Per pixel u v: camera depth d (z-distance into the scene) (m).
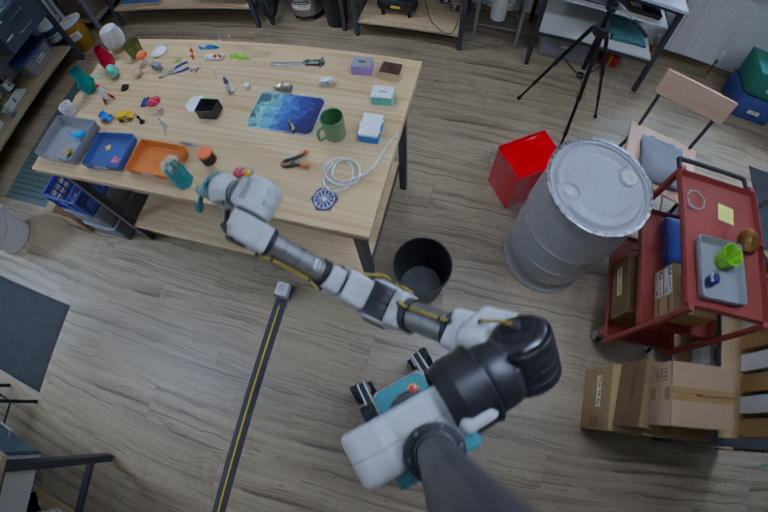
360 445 0.526
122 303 2.119
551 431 1.838
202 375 1.973
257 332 2.049
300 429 1.875
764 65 2.120
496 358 0.563
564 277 1.819
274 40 2.825
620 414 1.521
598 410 1.689
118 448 1.833
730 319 1.500
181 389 1.947
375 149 1.351
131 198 2.168
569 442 1.815
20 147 2.606
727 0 2.031
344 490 1.771
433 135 2.453
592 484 1.737
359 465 0.520
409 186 2.328
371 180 1.308
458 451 0.337
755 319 1.147
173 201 2.091
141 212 2.075
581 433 1.827
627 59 2.702
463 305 2.074
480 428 0.548
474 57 2.696
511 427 1.854
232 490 1.771
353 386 1.876
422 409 0.560
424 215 2.260
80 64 2.906
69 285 2.167
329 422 1.886
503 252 2.171
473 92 2.575
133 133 1.428
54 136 1.448
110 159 1.384
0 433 1.307
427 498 0.246
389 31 2.814
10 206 2.404
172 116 1.446
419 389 1.550
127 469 1.795
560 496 1.727
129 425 1.878
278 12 2.953
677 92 1.636
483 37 2.774
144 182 1.341
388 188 2.075
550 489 1.741
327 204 1.277
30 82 2.623
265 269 2.171
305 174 1.324
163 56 1.583
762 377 1.282
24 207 2.392
